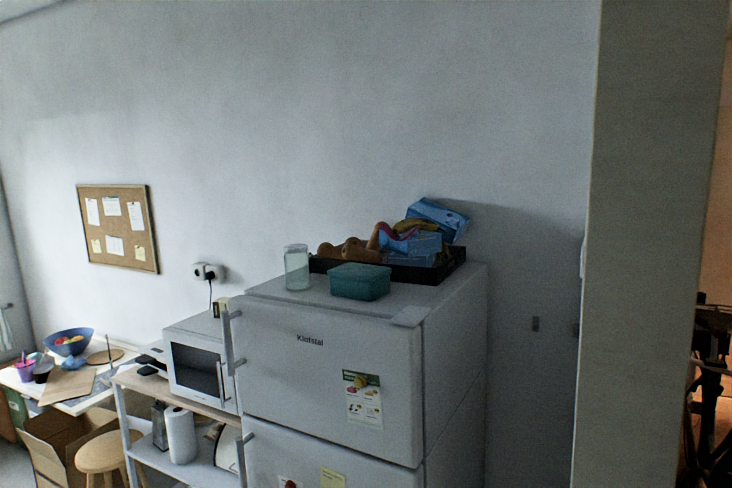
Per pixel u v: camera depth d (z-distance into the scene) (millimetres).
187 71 2016
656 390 679
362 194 1703
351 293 1165
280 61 1764
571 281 1401
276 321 1155
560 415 1502
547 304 1451
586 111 1290
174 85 2073
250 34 1808
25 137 2792
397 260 1348
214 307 1850
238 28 1831
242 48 1842
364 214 1717
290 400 1188
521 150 1396
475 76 1419
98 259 2644
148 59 2122
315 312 1099
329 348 1087
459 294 1227
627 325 680
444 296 1162
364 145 1658
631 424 706
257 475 1317
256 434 1283
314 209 1826
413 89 1525
